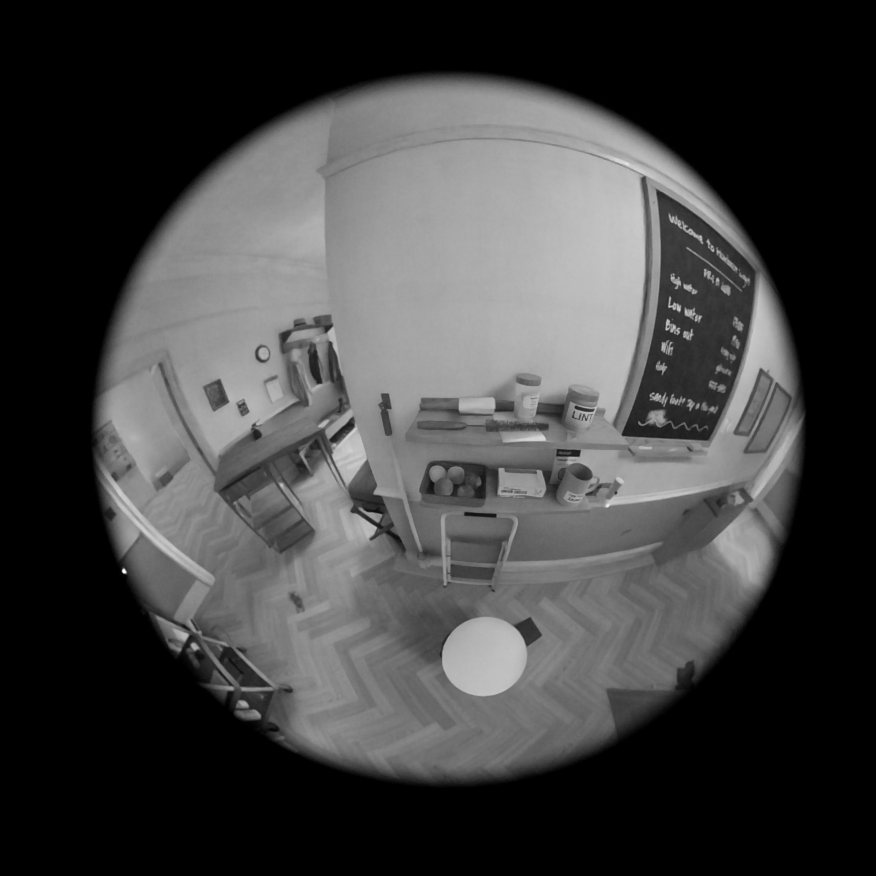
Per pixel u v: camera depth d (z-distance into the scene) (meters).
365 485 1.232
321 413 2.795
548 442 0.432
